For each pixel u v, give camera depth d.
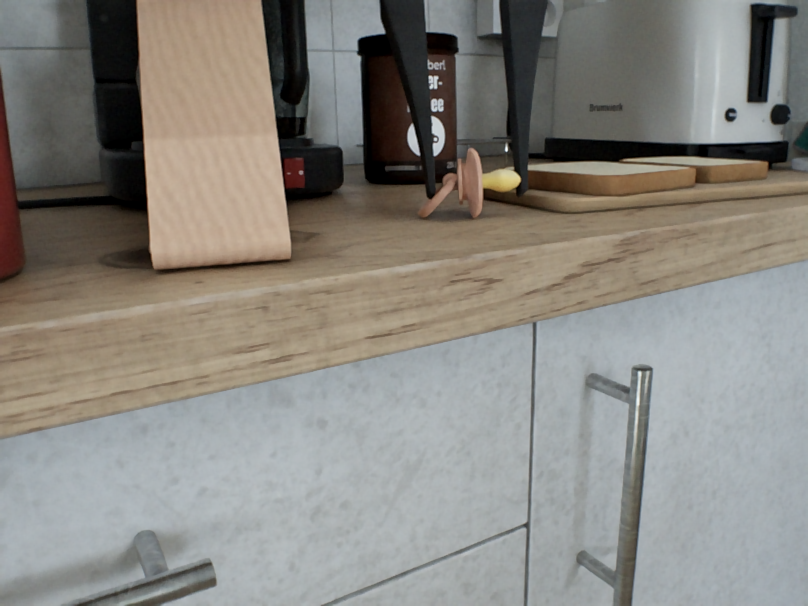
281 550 0.324
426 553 0.373
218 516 0.303
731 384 0.494
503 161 0.916
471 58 0.985
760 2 0.653
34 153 0.726
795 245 0.427
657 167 0.472
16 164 0.719
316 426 0.319
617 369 0.423
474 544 0.397
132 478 0.279
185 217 0.278
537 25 0.410
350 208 0.466
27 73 0.705
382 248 0.317
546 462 0.407
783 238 0.418
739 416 0.510
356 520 0.344
